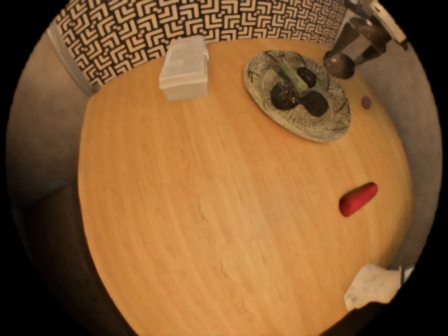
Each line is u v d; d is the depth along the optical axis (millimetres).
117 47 374
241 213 329
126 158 371
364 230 291
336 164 367
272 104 419
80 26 162
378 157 376
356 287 190
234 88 449
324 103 368
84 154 375
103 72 435
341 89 403
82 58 300
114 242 290
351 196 294
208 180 354
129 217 318
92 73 399
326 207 327
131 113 422
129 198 335
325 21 454
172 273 275
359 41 606
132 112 423
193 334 194
